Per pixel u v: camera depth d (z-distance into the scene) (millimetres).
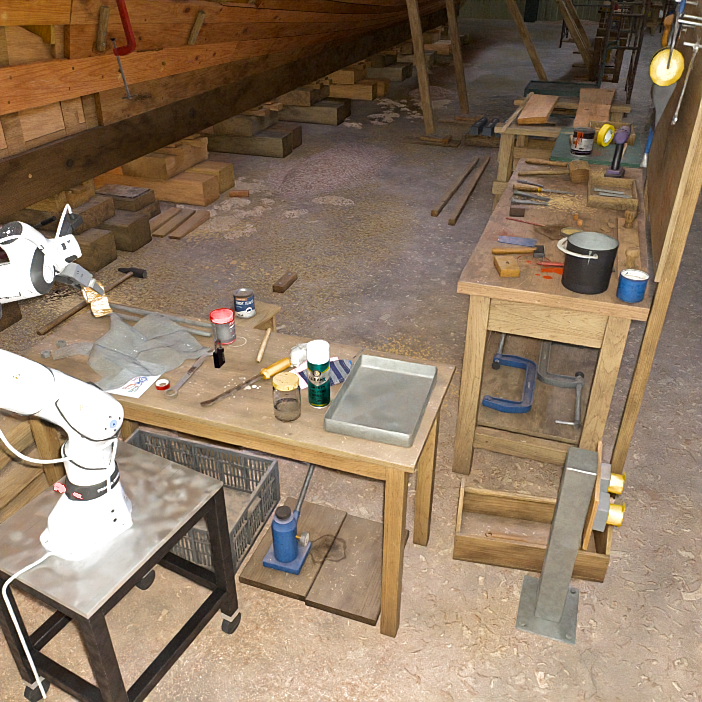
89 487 1576
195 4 4910
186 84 5416
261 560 2298
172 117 5344
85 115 4494
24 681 1863
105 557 1574
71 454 1524
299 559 2266
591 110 5260
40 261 1631
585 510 1864
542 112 5092
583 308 2157
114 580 1517
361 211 5357
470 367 2454
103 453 1560
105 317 2333
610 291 2189
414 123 7956
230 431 1881
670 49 1882
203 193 5387
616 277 2280
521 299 2213
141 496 1747
